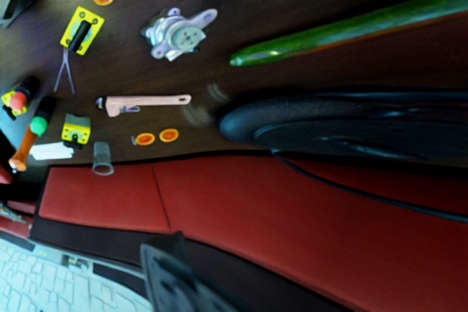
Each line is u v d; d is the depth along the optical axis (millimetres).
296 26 209
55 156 670
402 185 406
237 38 230
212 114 322
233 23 222
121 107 393
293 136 230
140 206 585
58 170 1041
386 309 322
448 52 208
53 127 566
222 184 477
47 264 1752
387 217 377
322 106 211
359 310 327
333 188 412
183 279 80
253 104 244
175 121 376
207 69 276
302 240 365
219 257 386
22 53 433
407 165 454
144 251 101
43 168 2164
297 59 227
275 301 341
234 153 566
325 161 458
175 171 617
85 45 296
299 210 394
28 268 1794
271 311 336
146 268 96
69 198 810
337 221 378
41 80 464
